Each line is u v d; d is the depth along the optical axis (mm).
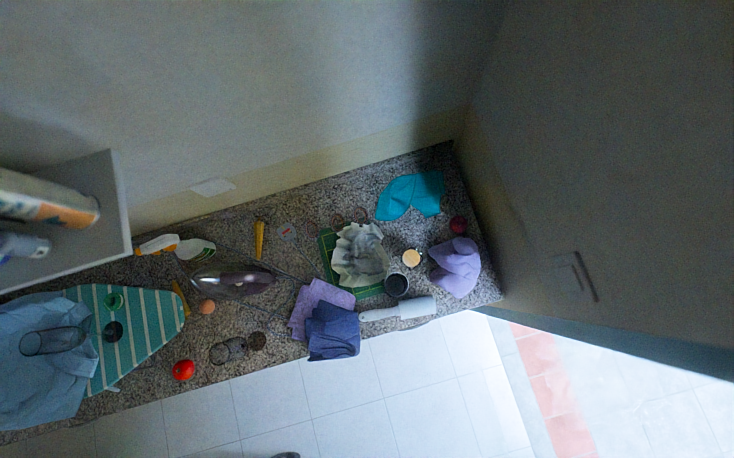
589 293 554
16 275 579
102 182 600
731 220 306
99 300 961
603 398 1713
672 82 322
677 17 300
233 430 1823
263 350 1011
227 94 567
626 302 484
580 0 403
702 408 1670
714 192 314
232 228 1092
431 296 965
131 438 1857
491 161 827
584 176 493
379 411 1783
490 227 984
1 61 404
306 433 1791
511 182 748
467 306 989
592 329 604
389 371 1817
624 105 385
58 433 1893
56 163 613
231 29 451
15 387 907
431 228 1041
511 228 828
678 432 1659
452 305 993
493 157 807
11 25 369
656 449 1653
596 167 462
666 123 341
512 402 1742
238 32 458
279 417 1817
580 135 475
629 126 387
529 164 644
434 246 1017
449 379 1786
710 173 312
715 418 1657
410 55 604
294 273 1048
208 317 1043
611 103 403
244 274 871
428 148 1028
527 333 1799
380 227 1054
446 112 853
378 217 1059
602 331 574
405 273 1021
